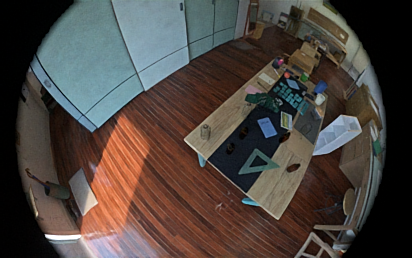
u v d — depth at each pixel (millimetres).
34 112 1364
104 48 1118
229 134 899
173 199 1391
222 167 802
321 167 1484
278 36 3354
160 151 1642
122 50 1325
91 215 1228
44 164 1217
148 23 1272
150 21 1267
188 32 1866
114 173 1505
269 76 1180
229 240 1178
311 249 967
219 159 824
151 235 1197
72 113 1278
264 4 3646
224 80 2185
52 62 662
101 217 1236
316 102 1032
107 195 1373
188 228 1249
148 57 1676
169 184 1466
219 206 1355
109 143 1691
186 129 1773
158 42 1608
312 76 2413
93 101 1450
